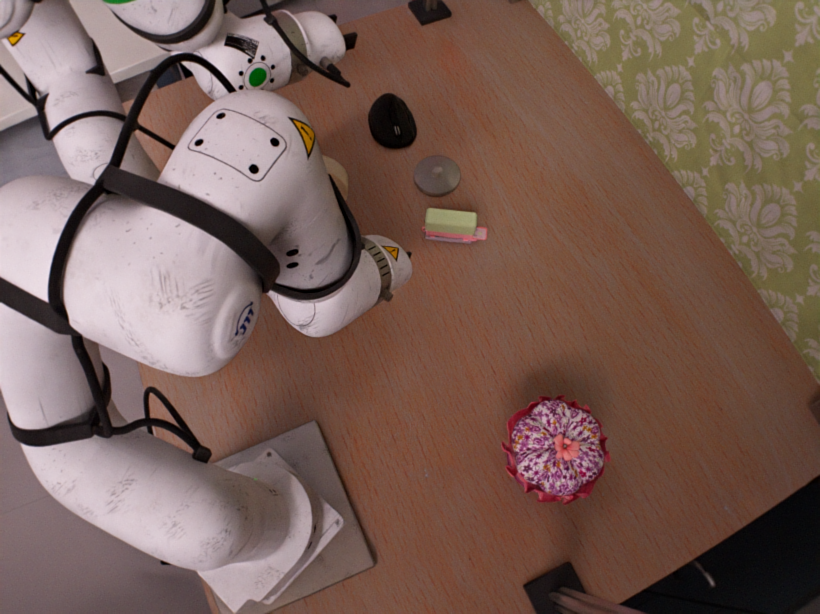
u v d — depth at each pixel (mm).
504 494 638
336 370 702
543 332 717
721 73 641
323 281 400
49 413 345
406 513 632
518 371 697
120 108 538
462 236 756
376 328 723
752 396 675
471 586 598
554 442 568
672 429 662
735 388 680
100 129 499
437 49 922
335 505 624
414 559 611
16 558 1301
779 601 609
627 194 799
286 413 681
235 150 265
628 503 629
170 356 251
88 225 254
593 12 820
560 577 588
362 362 706
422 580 602
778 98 577
